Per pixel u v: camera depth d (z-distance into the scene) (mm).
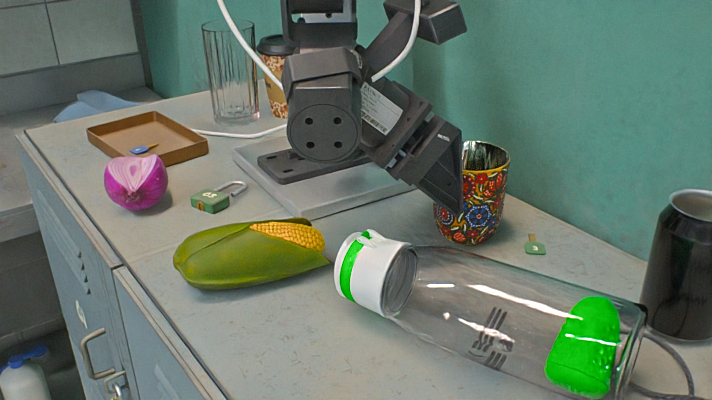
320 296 626
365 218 755
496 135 811
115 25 1698
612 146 680
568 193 745
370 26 953
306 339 571
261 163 827
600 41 657
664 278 542
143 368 687
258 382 526
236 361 548
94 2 1648
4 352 1828
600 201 712
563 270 659
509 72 765
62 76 1662
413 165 603
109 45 1708
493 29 766
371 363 544
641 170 661
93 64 1695
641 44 623
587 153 708
